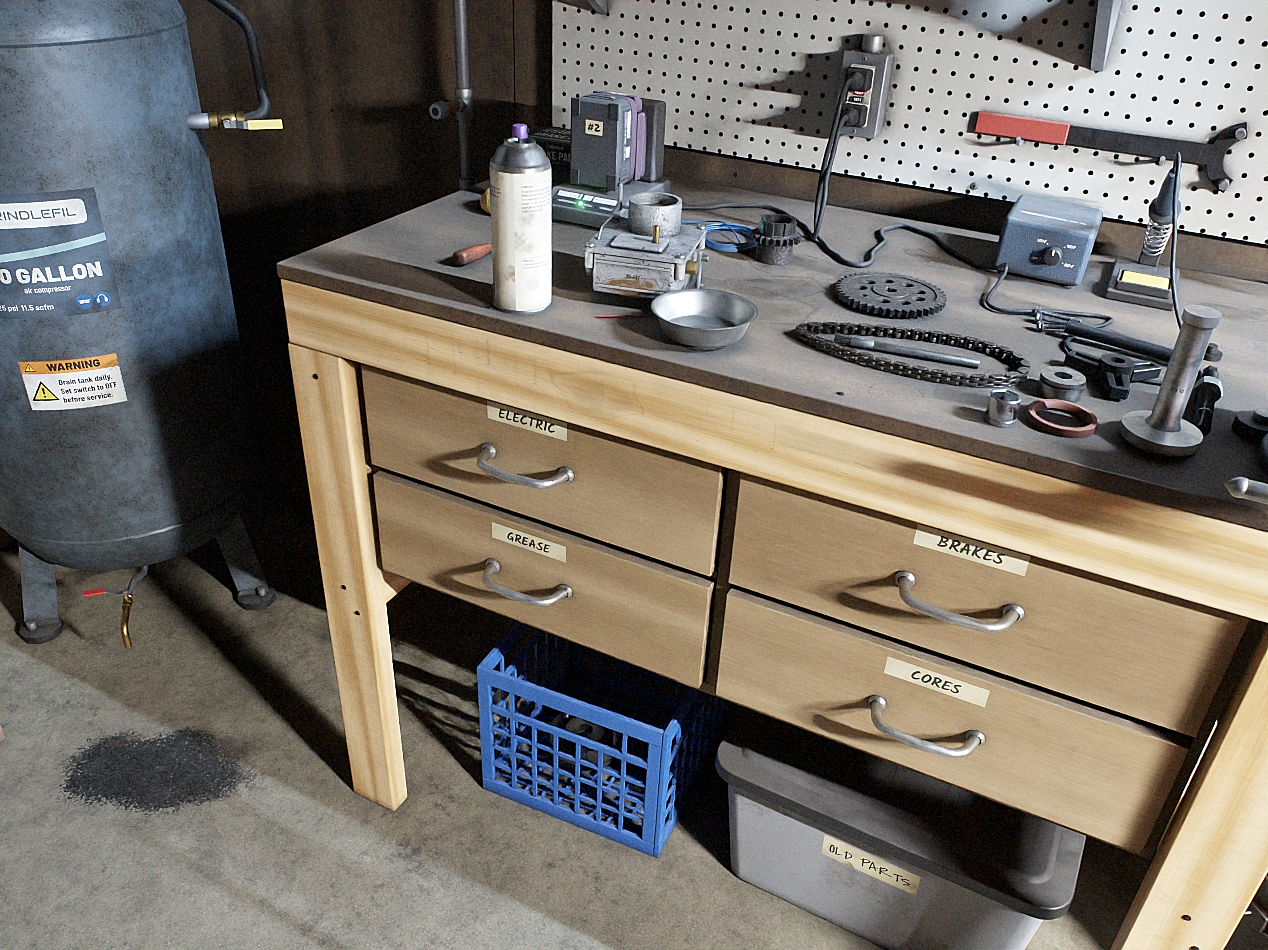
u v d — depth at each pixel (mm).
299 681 1957
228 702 1901
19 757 1765
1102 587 957
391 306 1187
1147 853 1090
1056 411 978
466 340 1156
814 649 1152
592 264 1138
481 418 1227
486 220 1413
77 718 1850
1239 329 1181
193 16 1961
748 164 1584
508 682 1590
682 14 1500
